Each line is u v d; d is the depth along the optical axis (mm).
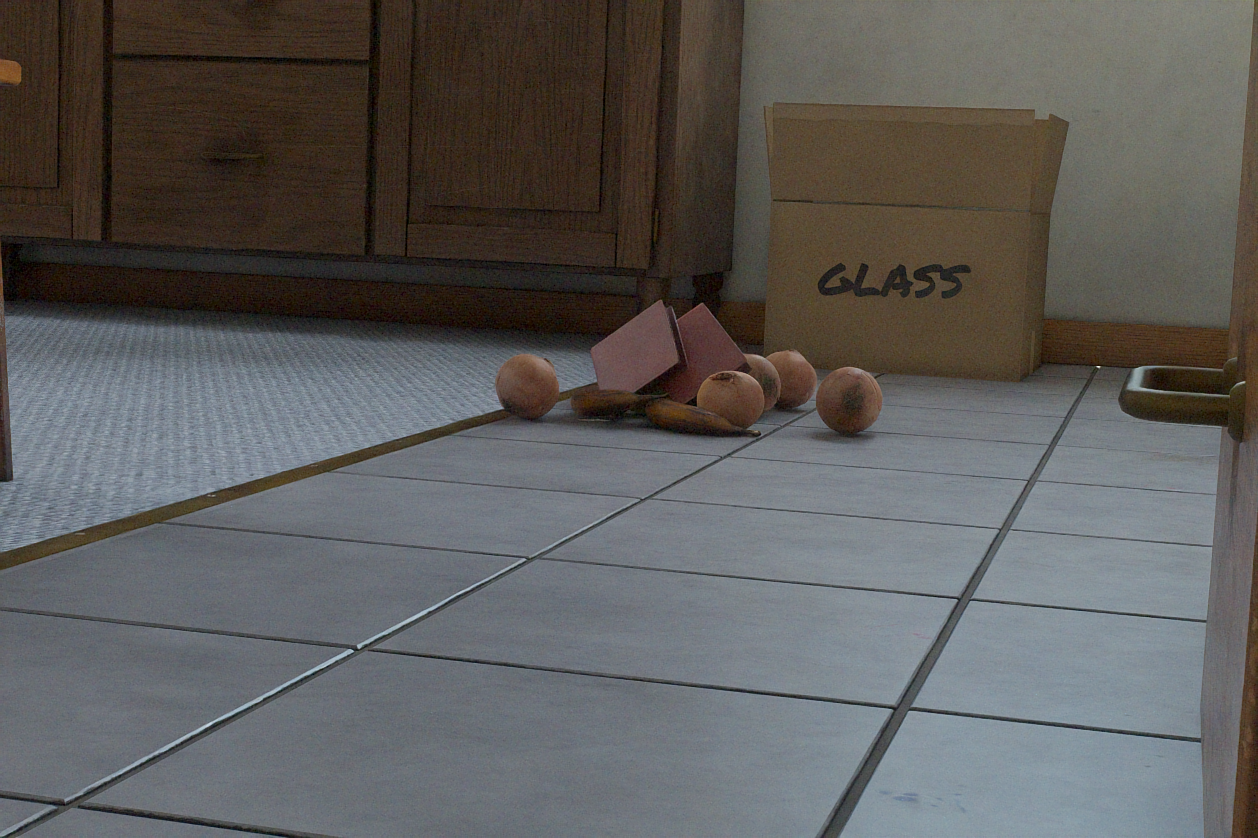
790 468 1938
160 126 3276
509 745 940
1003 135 2942
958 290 3000
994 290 2984
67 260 3889
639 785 886
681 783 891
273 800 843
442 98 3139
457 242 3154
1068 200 3354
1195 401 551
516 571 1363
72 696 995
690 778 899
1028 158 2938
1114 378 3130
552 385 2230
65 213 3341
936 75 3393
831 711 1027
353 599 1251
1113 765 948
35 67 3332
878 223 3028
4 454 1651
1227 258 3293
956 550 1519
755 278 3515
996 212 2971
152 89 3273
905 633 1220
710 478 1847
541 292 3615
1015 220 2964
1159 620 1290
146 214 3299
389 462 1865
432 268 3681
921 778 914
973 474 1950
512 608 1244
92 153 3315
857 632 1217
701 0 3152
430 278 3684
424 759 912
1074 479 1943
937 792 893
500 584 1317
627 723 987
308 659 1091
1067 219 3357
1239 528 518
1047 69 3341
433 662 1096
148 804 831
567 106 3084
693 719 1000
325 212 3211
